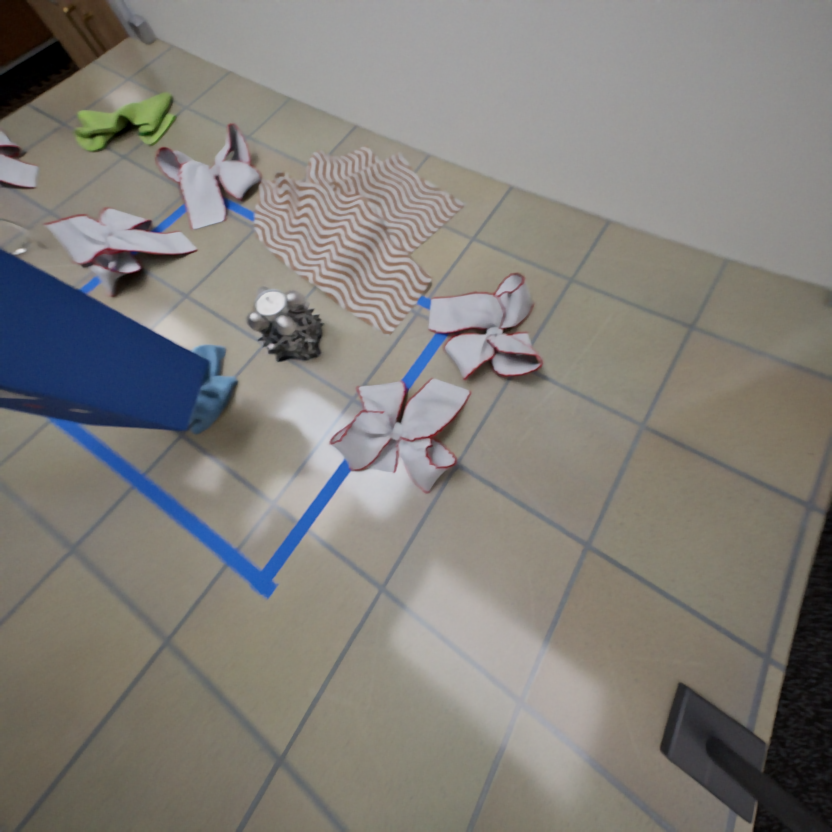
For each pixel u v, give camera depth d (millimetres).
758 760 284
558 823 287
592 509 365
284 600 354
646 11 339
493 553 356
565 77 405
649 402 402
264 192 559
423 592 347
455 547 360
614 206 484
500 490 378
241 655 340
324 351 458
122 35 1078
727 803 277
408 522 372
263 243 535
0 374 202
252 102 658
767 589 332
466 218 525
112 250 514
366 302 479
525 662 322
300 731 317
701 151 393
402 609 344
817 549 1032
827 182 367
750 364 410
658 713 305
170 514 394
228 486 401
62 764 324
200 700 331
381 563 360
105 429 438
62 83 705
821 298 434
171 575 371
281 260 518
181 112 659
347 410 425
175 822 304
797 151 359
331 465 401
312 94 622
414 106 530
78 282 528
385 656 331
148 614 359
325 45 538
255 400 439
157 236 536
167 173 559
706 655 317
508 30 402
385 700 320
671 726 297
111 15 1038
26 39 2005
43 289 219
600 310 451
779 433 381
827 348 411
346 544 369
